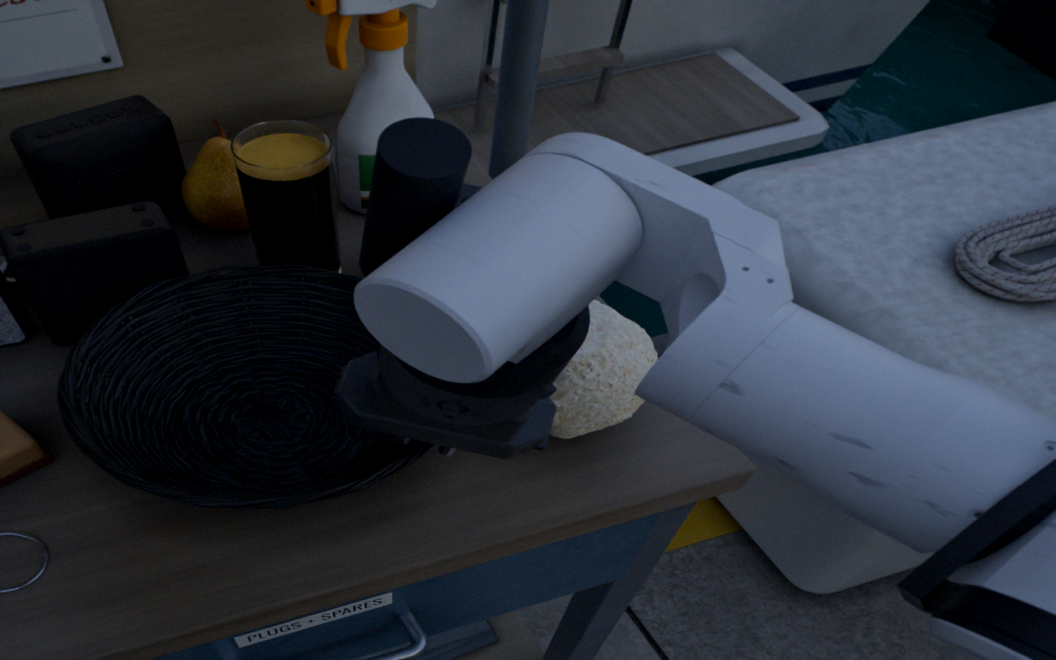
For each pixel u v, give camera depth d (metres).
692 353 0.347
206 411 0.696
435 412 0.485
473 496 0.660
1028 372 1.043
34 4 0.718
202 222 0.789
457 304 0.345
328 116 0.903
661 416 0.700
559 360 0.438
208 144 0.735
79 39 0.754
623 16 2.190
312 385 0.709
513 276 0.353
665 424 0.695
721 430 0.364
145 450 0.651
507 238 0.355
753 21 2.547
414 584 0.680
